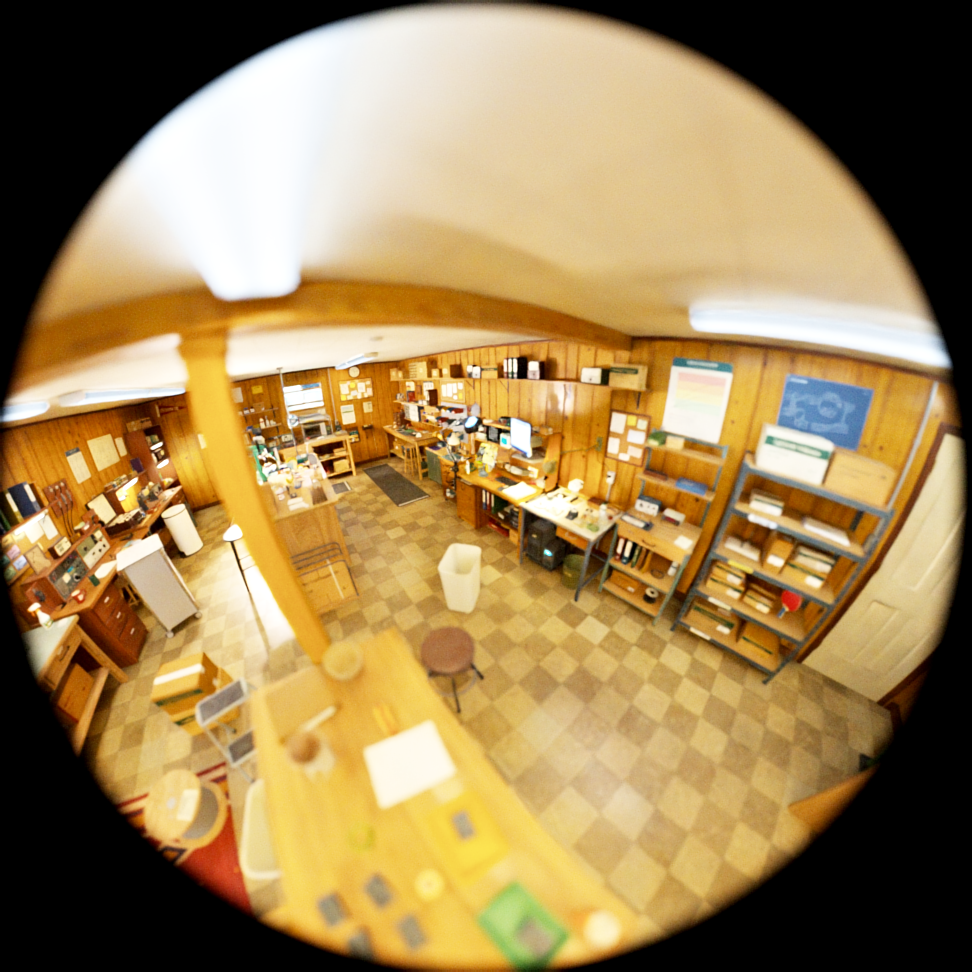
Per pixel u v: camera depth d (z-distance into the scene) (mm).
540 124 188
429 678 1530
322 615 2153
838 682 1005
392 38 77
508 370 2974
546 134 204
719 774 865
